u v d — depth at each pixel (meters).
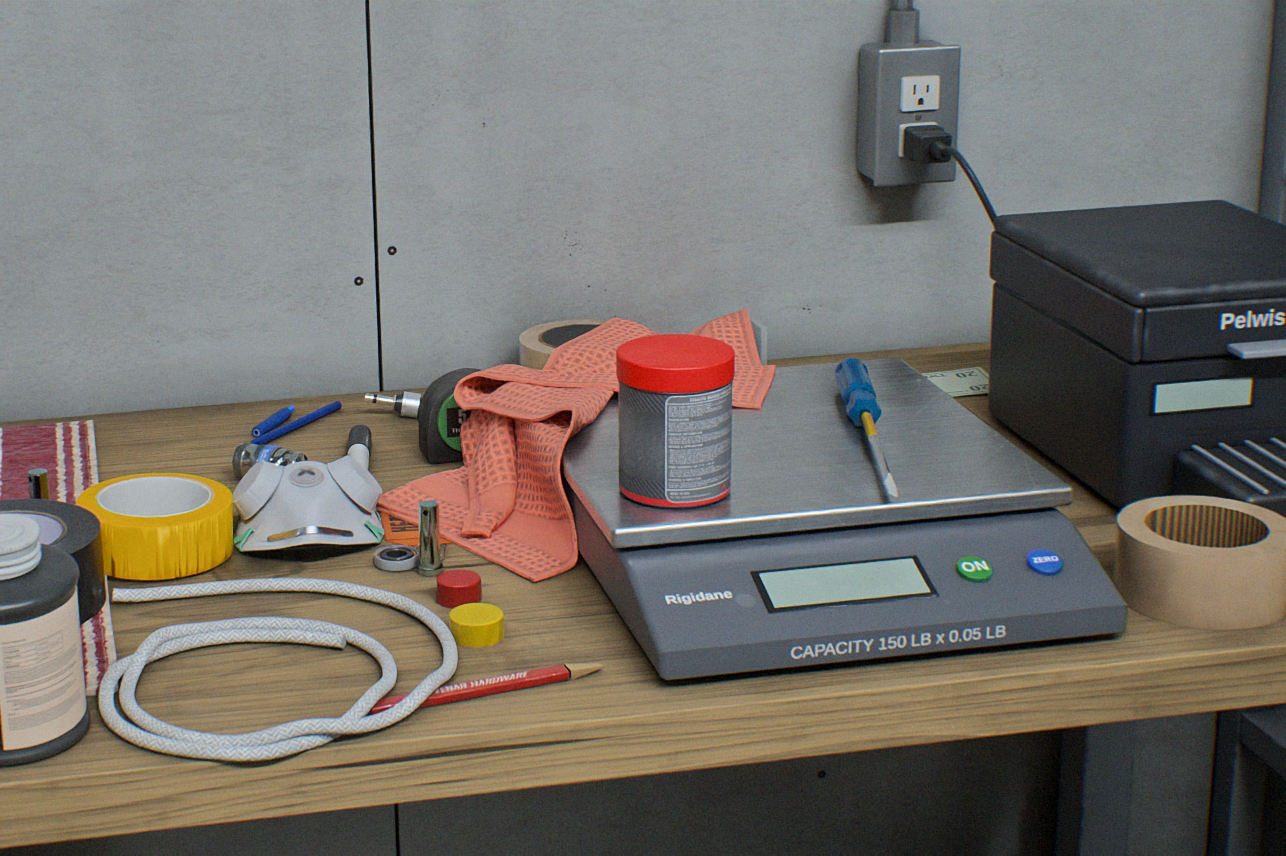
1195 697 1.334
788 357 1.941
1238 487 1.451
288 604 1.436
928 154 1.810
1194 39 1.929
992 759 2.094
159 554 1.470
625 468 1.402
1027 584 1.349
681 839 2.055
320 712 1.281
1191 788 2.145
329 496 1.506
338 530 1.500
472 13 1.805
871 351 1.954
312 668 1.340
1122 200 1.959
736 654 1.296
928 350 1.944
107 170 1.785
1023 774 2.105
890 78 1.828
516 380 1.629
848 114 1.889
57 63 1.755
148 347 1.832
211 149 1.796
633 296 1.899
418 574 1.479
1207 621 1.359
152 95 1.775
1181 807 2.148
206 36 1.770
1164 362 1.511
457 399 1.648
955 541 1.382
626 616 1.360
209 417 1.816
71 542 1.403
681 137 1.867
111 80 1.766
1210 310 1.501
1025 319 1.664
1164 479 1.530
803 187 1.900
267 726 1.266
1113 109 1.933
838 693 1.288
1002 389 1.715
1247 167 1.972
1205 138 1.957
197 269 1.821
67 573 1.228
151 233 1.806
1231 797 2.108
